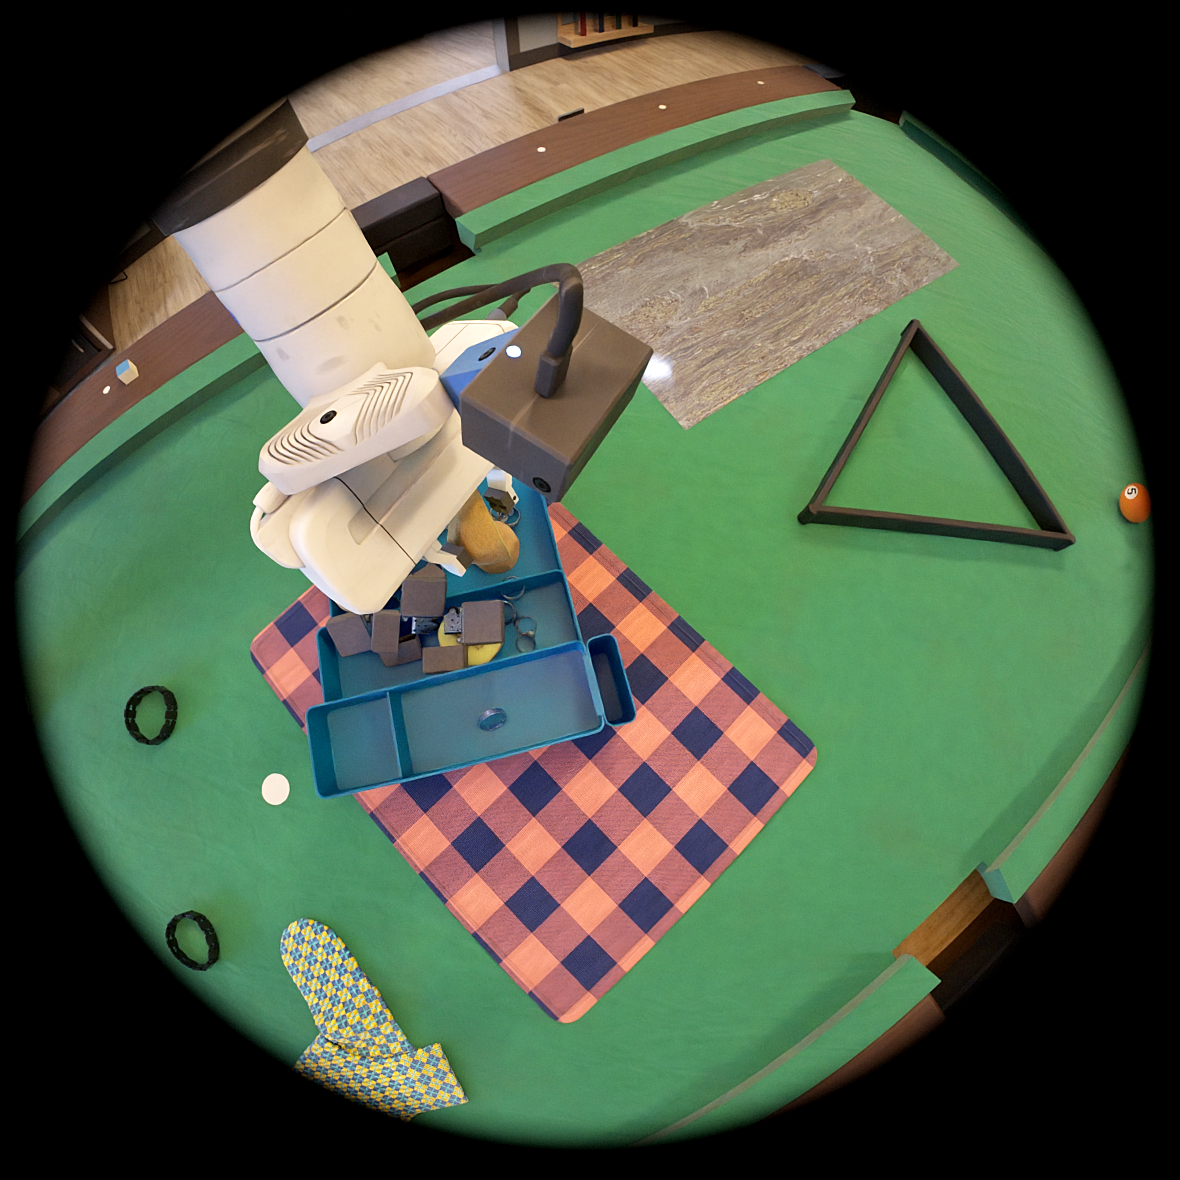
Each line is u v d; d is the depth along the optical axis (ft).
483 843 1.540
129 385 1.928
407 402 0.641
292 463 0.663
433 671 1.394
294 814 1.571
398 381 0.657
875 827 1.550
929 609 1.759
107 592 1.793
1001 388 2.047
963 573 1.797
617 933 1.461
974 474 1.918
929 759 1.608
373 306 0.682
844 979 1.414
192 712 1.663
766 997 1.407
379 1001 1.389
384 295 0.698
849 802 1.575
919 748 1.620
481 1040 1.375
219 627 1.752
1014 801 1.557
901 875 1.503
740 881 1.513
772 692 1.681
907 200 2.417
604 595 1.767
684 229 2.296
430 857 1.527
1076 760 1.576
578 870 1.516
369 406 0.645
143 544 1.850
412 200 2.195
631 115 2.405
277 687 1.679
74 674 1.696
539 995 1.408
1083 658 1.695
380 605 0.926
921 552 1.822
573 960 1.439
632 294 2.170
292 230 0.559
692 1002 1.408
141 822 1.547
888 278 2.220
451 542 1.148
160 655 1.721
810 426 1.976
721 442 1.955
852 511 1.756
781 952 1.447
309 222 0.570
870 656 1.712
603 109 2.424
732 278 2.201
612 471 1.920
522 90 6.615
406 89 6.754
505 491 1.170
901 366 2.069
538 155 2.294
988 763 1.598
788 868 1.521
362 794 1.580
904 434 1.969
